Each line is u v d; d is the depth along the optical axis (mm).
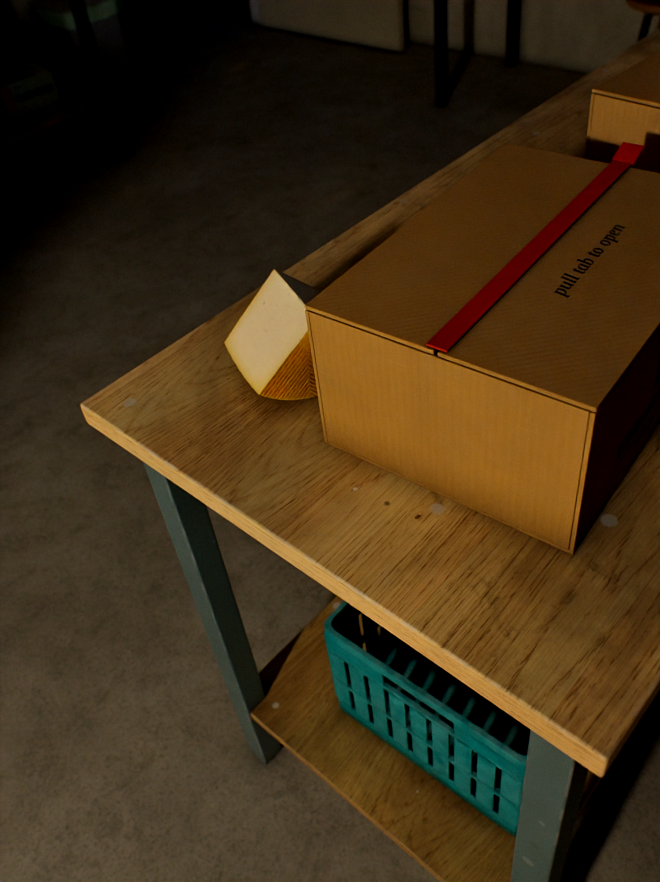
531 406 566
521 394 565
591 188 745
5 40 3364
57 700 1489
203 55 4136
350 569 648
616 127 875
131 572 1694
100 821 1318
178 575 1676
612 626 587
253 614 1587
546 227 701
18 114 3040
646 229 689
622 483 687
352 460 738
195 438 781
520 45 3604
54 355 2302
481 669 572
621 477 683
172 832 1294
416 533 668
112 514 1822
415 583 631
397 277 672
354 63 3833
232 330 832
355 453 739
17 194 3120
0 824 1330
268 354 777
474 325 612
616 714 538
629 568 623
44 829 1317
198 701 1460
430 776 1140
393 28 3812
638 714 540
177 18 4672
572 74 3472
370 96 3509
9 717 1473
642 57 1393
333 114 3401
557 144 1176
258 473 738
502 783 990
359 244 1021
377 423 689
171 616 1602
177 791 1342
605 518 661
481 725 1183
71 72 3515
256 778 1345
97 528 1795
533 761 657
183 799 1331
